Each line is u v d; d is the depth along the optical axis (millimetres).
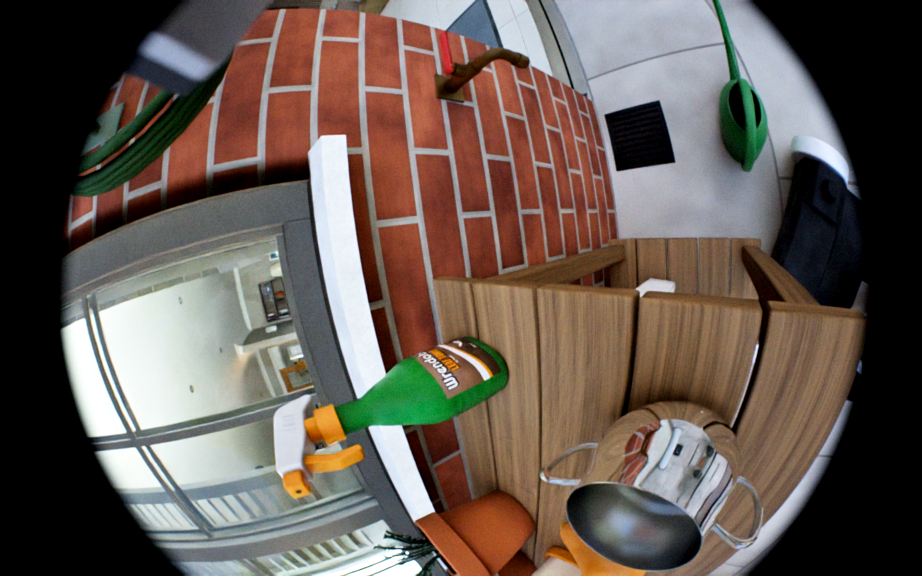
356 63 298
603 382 167
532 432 242
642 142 655
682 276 493
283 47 222
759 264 195
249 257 462
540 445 243
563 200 613
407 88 355
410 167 376
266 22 186
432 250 409
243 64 193
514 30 857
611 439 115
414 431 406
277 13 190
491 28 941
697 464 66
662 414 100
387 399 203
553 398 211
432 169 398
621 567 104
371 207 347
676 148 570
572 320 182
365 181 338
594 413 177
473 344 269
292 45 229
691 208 590
